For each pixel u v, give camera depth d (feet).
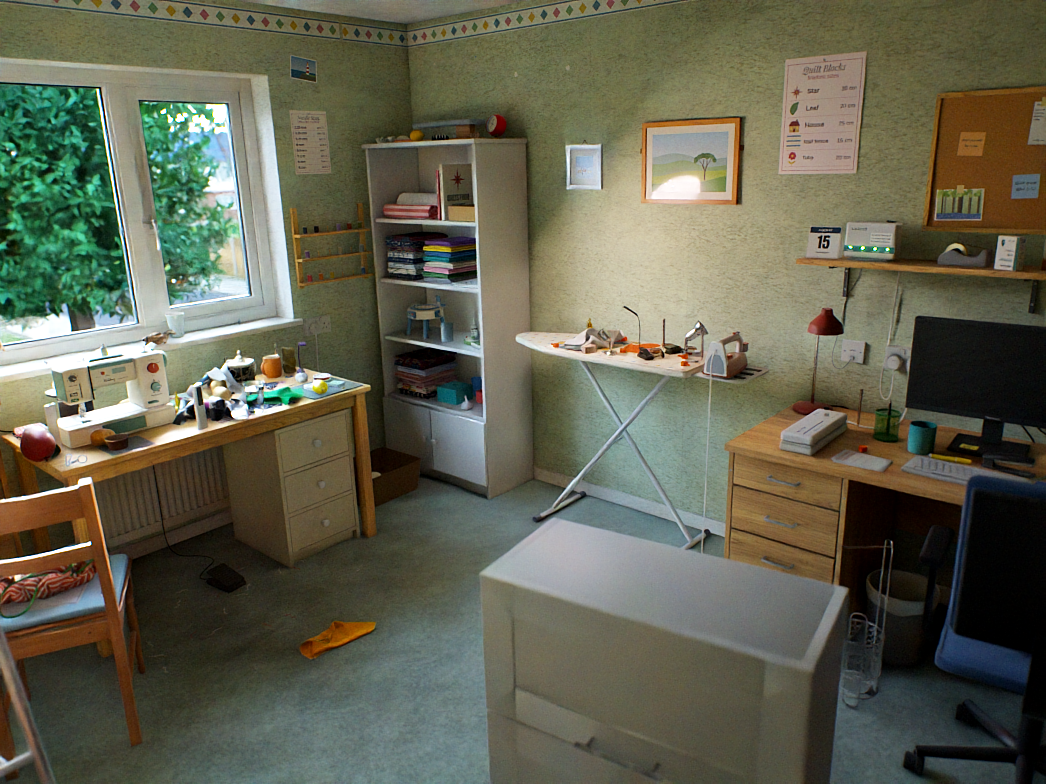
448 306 14.813
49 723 8.354
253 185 12.871
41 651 7.526
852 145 9.592
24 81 10.262
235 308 13.052
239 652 9.491
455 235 14.266
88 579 8.122
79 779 7.572
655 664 5.502
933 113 8.962
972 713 7.800
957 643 6.781
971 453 8.530
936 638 7.231
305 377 11.901
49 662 9.396
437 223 12.937
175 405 10.747
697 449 12.049
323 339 13.799
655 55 11.030
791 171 10.145
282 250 13.033
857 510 8.765
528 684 6.197
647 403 11.303
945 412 8.863
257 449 11.286
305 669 9.137
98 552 7.403
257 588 10.924
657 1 10.828
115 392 11.279
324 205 13.369
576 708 5.994
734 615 5.494
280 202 12.757
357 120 13.585
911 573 9.214
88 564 8.135
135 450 9.275
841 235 9.629
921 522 9.781
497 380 13.220
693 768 5.528
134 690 8.848
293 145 12.734
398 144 12.961
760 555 9.255
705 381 11.688
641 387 12.470
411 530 12.529
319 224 13.357
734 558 9.499
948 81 8.795
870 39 9.212
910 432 8.623
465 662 9.186
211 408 10.214
